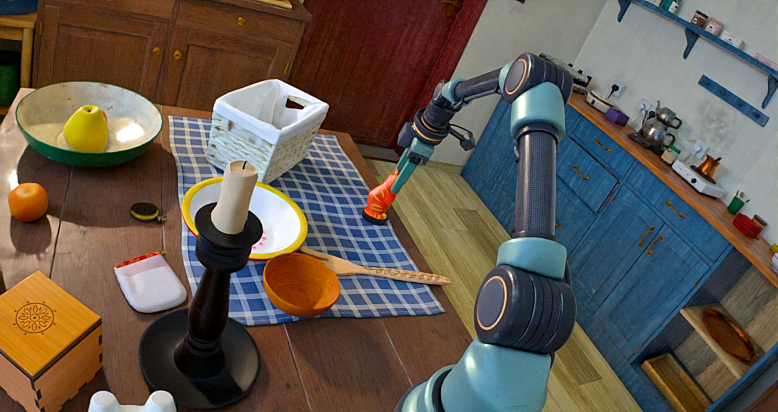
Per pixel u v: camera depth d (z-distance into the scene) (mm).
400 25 2690
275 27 1885
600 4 2869
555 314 412
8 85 1708
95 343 492
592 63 2981
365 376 693
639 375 2053
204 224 470
